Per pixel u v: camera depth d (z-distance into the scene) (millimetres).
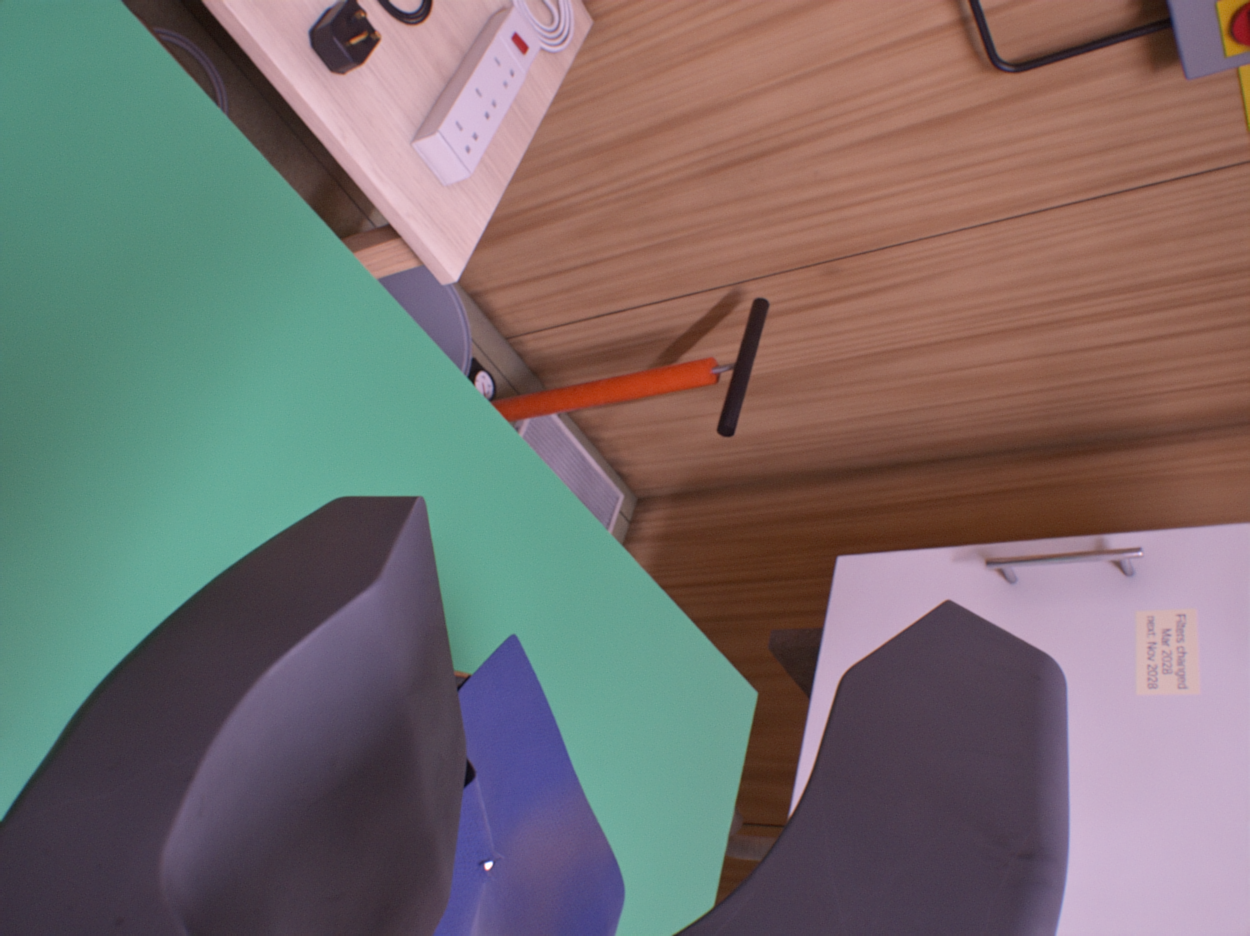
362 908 145
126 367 488
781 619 1935
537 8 1333
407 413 635
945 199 1525
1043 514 1795
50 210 466
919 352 1777
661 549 2207
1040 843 99
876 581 1348
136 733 105
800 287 1731
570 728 728
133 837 95
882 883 92
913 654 122
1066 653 1159
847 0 1328
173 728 106
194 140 533
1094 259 1539
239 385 538
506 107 1193
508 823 518
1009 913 91
